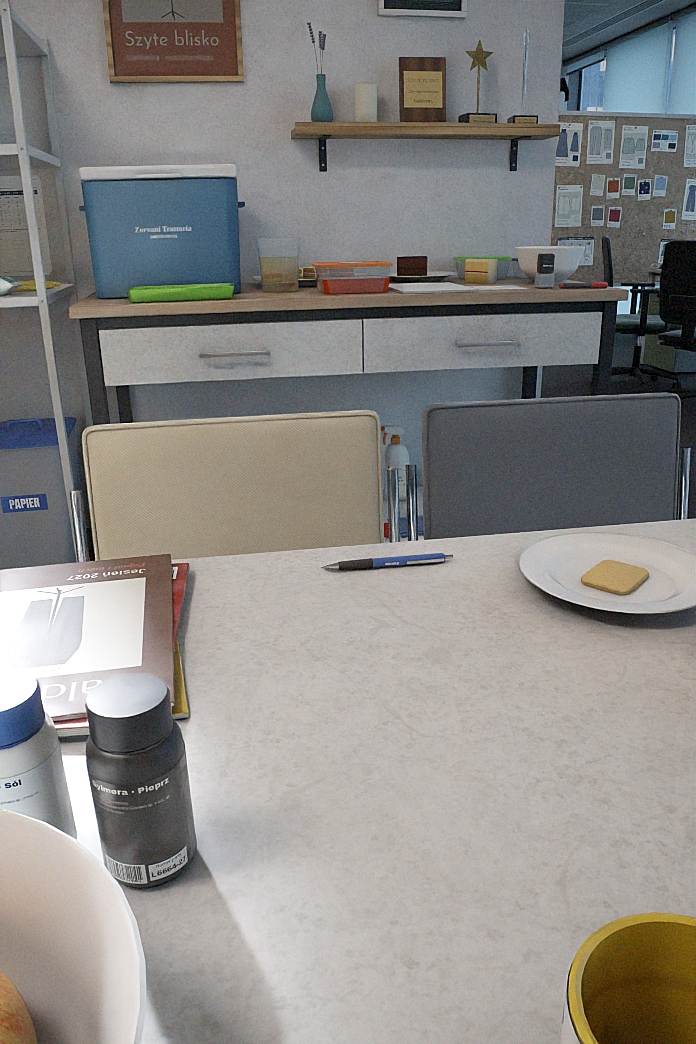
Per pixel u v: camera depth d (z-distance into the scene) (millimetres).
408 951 386
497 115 2508
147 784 399
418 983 369
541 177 2601
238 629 702
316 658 653
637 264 6074
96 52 2264
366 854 448
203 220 2076
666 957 293
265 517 1174
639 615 713
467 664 640
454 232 2621
